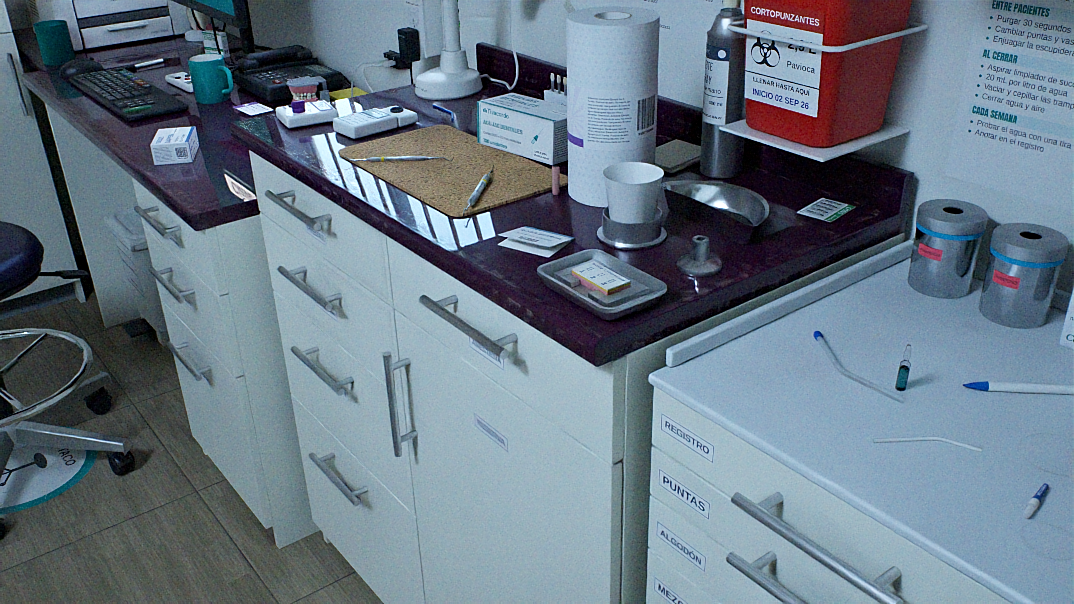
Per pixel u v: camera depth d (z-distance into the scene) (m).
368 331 1.450
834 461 0.851
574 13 1.194
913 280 1.125
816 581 0.883
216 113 2.154
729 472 0.935
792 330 1.053
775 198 1.250
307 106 1.591
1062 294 1.070
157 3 2.769
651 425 1.045
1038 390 0.931
